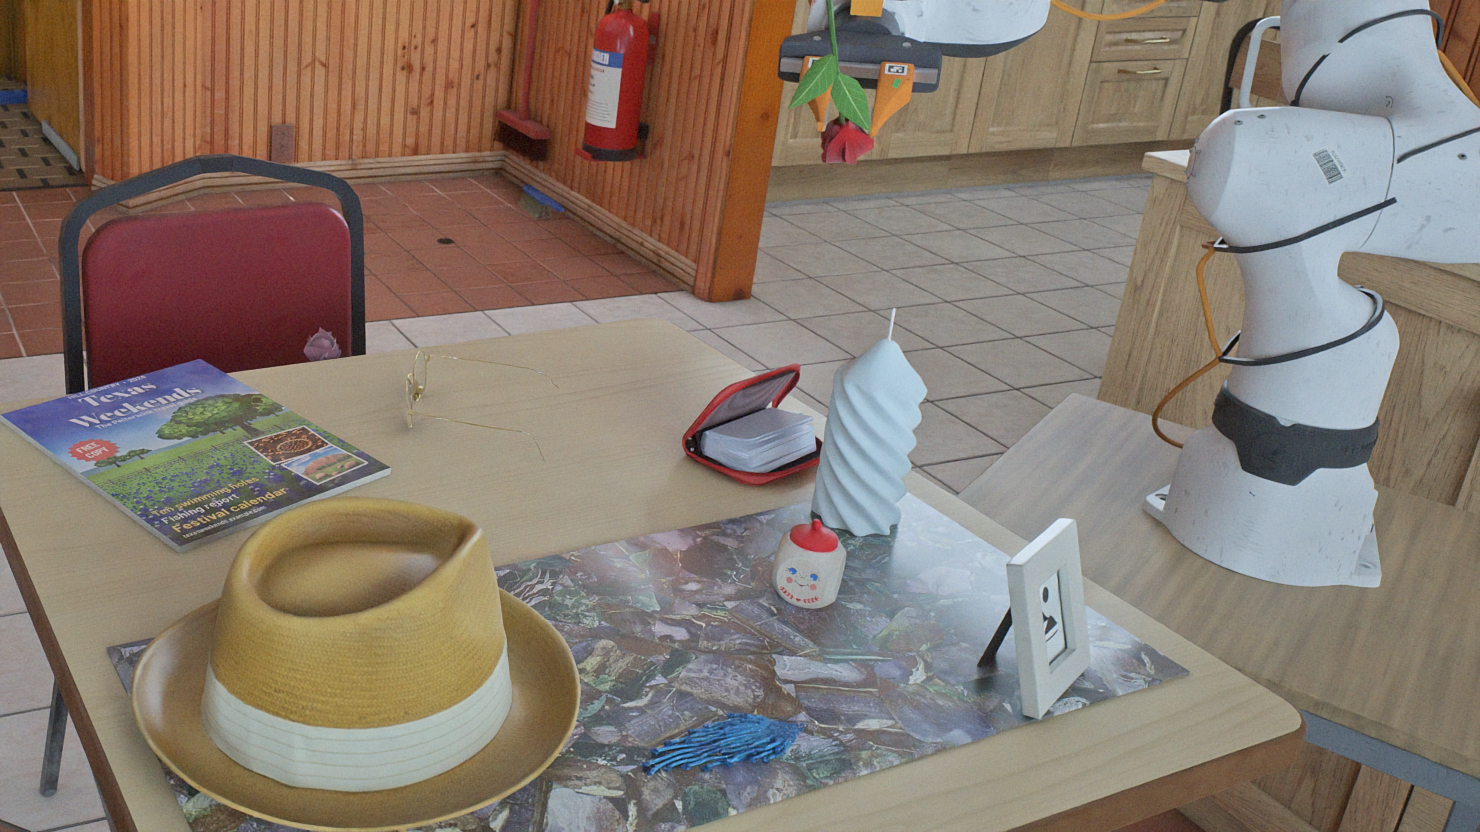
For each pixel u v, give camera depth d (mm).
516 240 4144
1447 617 1196
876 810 858
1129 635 1042
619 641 1003
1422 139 1129
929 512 1199
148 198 4230
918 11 1110
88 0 4152
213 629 982
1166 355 1921
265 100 4398
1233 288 1822
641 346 1509
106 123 4188
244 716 846
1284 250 1168
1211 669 1012
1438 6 2040
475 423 1318
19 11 5549
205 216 1654
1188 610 1186
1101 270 4160
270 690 832
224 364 1702
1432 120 1142
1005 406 3234
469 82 4631
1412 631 1173
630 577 1081
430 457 1251
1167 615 1177
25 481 1176
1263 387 1217
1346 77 1216
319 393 1361
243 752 850
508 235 4183
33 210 4175
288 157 4479
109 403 1304
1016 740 927
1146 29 4834
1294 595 1216
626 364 1463
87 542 1093
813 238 4302
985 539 1167
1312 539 1224
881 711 944
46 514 1128
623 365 1460
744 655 995
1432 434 1612
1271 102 5181
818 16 1136
